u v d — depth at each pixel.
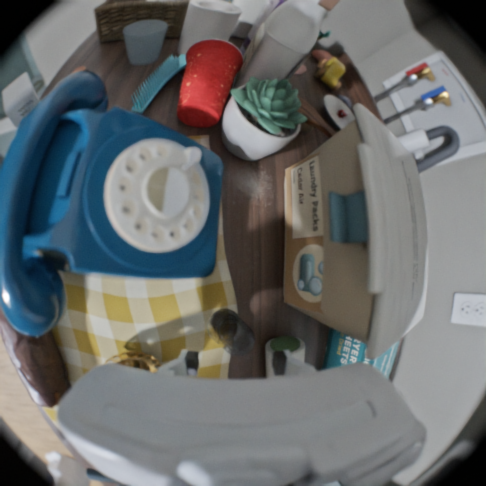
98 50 0.125
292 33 0.098
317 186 0.168
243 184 0.214
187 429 0.056
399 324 0.106
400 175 0.118
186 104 0.148
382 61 0.273
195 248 0.142
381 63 0.281
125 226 0.095
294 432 0.055
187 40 0.153
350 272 0.127
